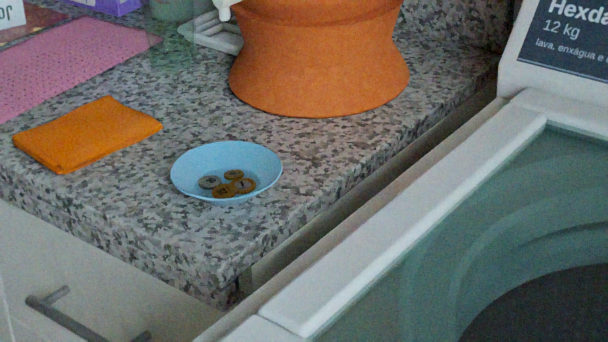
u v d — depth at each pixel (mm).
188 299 944
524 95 1012
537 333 1030
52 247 1075
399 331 731
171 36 1308
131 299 1011
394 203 842
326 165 996
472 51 1230
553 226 918
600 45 1003
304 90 1083
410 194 853
